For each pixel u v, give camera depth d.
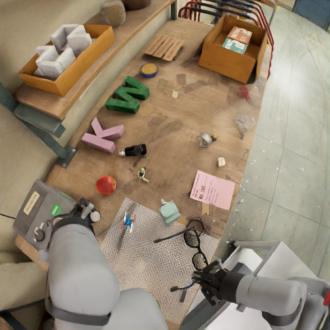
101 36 0.414
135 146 0.703
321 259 1.199
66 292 0.137
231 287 0.359
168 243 0.611
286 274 0.640
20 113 0.415
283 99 1.817
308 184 1.459
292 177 1.492
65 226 0.251
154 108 0.814
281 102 1.802
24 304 0.645
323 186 1.442
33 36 0.409
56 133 0.394
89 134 0.731
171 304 0.534
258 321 0.572
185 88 0.853
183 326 0.861
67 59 0.374
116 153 0.740
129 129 0.778
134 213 0.639
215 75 0.884
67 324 0.137
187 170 0.705
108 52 0.453
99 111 0.821
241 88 0.833
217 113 0.796
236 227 1.367
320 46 2.331
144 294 0.210
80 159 0.736
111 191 0.637
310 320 0.324
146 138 0.760
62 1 0.421
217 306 0.898
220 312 0.614
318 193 1.422
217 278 0.414
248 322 0.576
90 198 0.676
